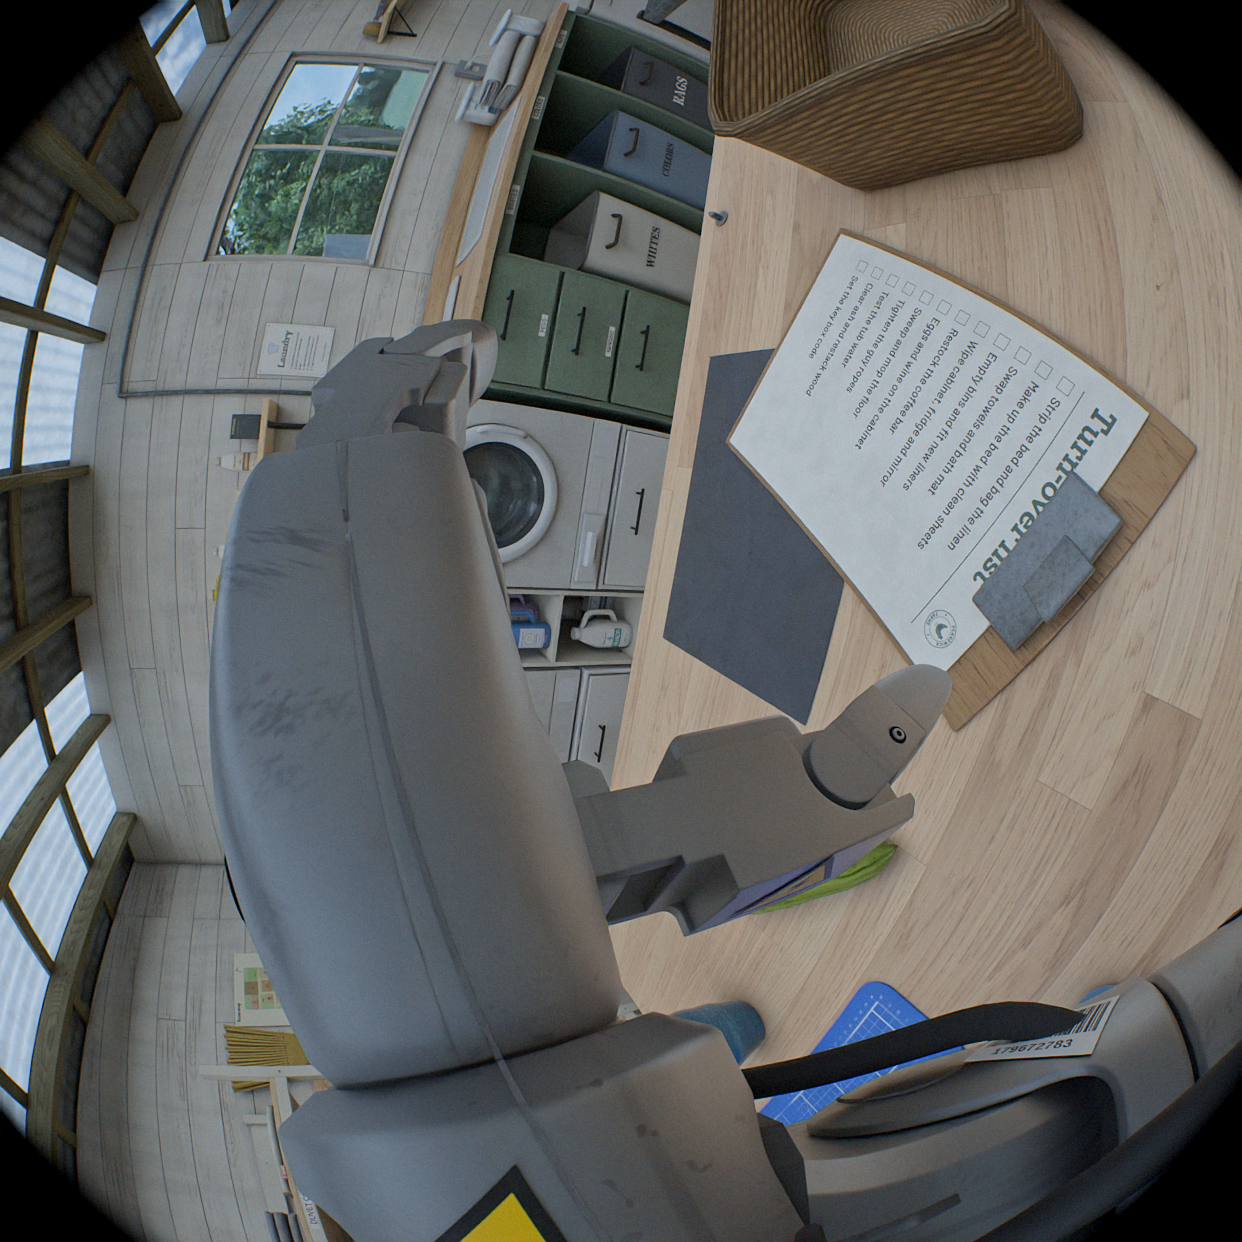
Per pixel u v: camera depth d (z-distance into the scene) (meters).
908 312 0.285
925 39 0.103
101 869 1.398
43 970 0.793
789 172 0.362
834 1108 0.051
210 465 1.638
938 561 0.290
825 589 0.380
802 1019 0.368
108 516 1.458
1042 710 0.233
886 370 0.310
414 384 0.085
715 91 0.252
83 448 1.306
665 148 1.476
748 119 0.227
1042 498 0.225
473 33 1.301
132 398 1.367
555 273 1.466
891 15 0.185
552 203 1.652
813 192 0.343
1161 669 0.168
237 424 1.476
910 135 0.197
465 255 1.566
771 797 0.072
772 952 0.411
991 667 0.260
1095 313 0.174
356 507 0.055
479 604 0.053
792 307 0.389
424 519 0.056
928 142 0.198
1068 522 0.207
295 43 0.954
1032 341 0.212
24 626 1.082
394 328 1.810
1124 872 0.171
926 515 0.296
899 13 0.176
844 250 0.322
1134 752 0.179
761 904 0.077
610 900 0.062
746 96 0.263
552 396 1.630
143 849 1.855
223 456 1.543
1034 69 0.086
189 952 1.528
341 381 0.084
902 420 0.304
